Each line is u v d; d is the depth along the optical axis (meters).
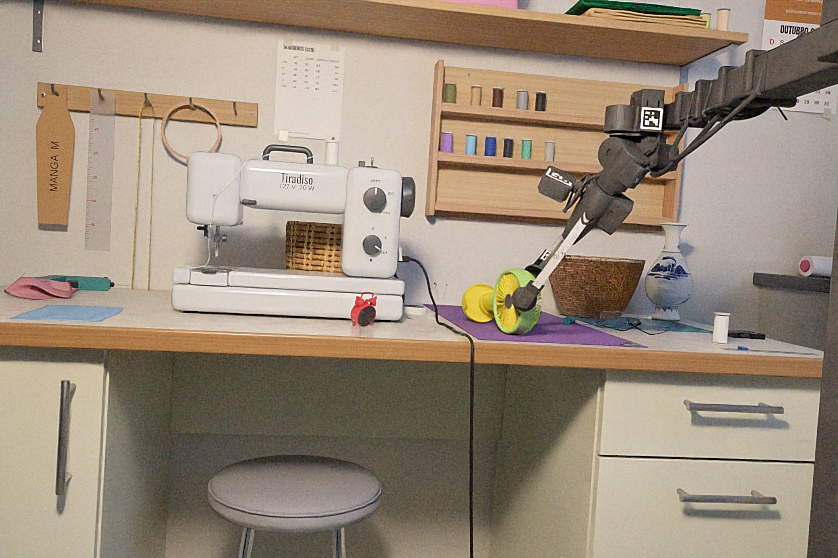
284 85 1.696
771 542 1.265
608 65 1.808
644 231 1.847
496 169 1.776
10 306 1.221
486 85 1.760
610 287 1.606
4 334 1.037
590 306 1.628
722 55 1.848
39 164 1.597
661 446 1.226
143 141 1.665
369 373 1.725
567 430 1.352
